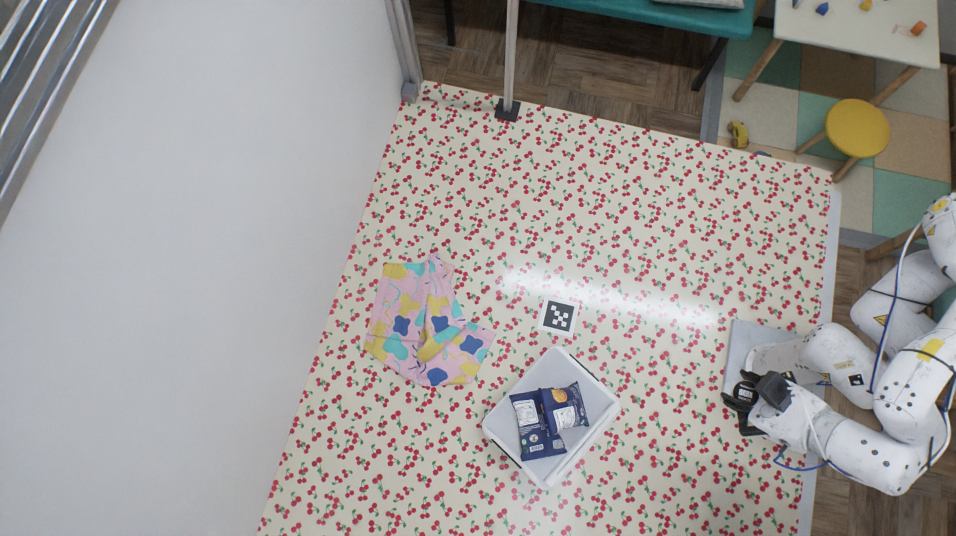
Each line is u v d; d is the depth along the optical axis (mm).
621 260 1427
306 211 1114
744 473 1283
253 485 1174
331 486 1280
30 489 578
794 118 2436
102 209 591
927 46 2000
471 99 1558
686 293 1402
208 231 797
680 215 1460
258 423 1127
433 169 1500
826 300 1398
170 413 809
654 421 1317
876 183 2348
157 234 690
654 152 1510
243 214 881
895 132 2416
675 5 2110
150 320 715
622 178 1490
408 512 1264
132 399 716
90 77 535
